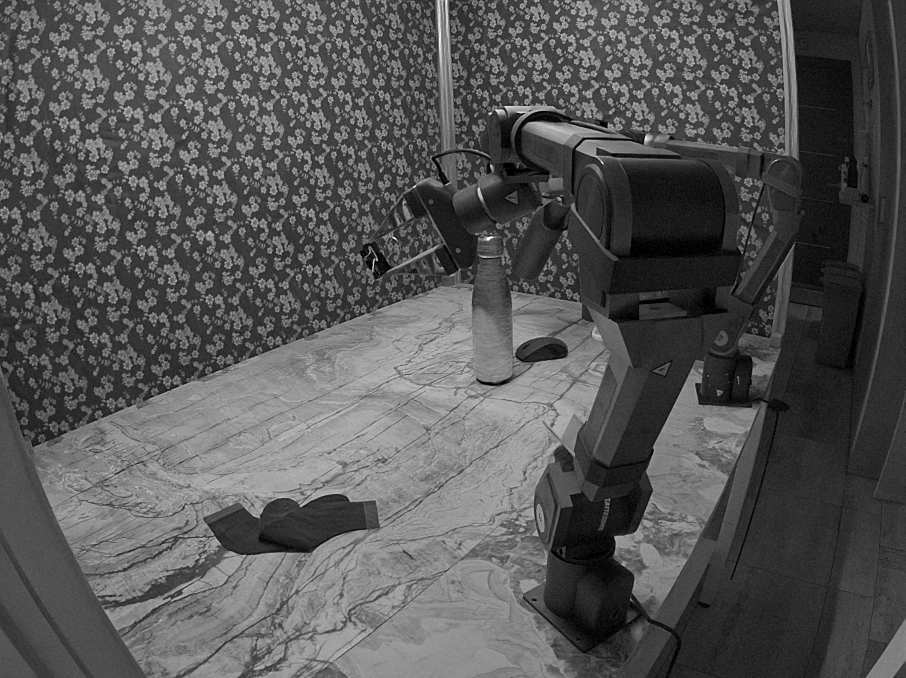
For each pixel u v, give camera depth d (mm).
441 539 625
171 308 1012
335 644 470
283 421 910
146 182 915
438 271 675
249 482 738
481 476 746
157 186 936
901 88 1356
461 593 540
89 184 821
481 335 985
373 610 517
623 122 1235
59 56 702
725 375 872
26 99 676
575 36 1231
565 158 378
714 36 1023
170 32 866
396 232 1482
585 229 310
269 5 1022
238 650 452
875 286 2173
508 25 1331
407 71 1391
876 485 1763
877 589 1261
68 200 794
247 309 1161
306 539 613
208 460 790
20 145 691
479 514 668
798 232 736
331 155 1260
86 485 701
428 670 442
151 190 928
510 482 729
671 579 528
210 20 926
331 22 1163
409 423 895
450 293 1589
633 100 1201
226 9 946
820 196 4112
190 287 1039
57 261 799
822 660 1085
